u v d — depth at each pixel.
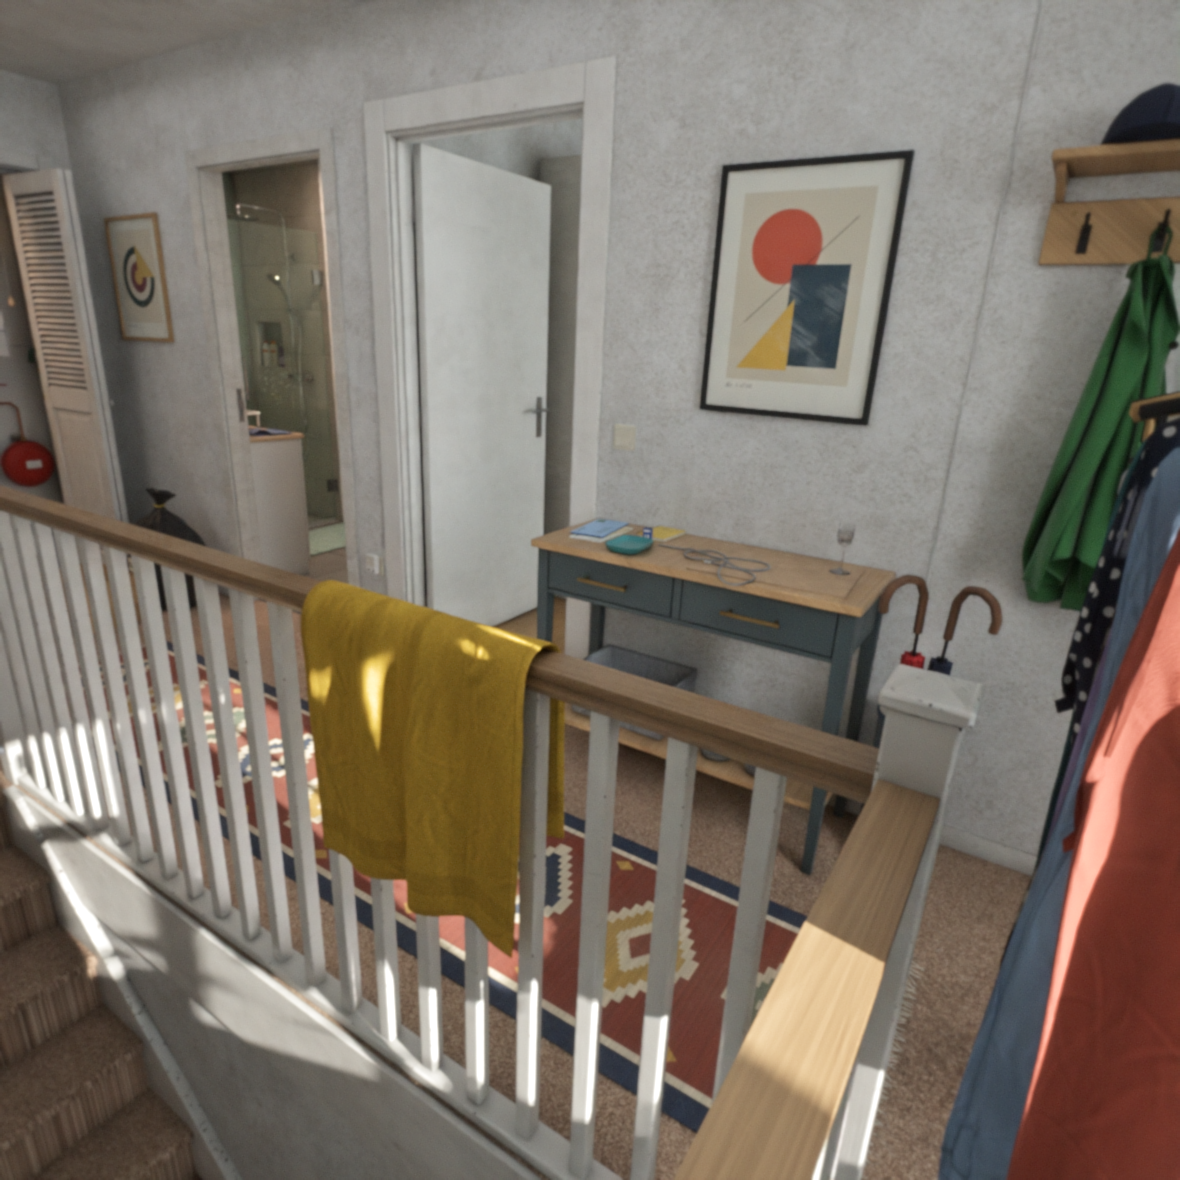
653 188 2.199
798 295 2.043
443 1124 1.393
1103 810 0.426
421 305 2.927
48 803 2.202
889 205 1.872
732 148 2.051
